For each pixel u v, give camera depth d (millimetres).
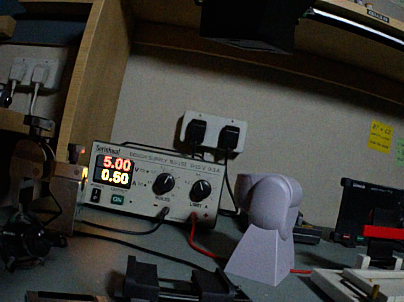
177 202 460
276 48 117
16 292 160
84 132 547
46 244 181
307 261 382
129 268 190
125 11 618
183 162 461
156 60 760
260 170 760
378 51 597
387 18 476
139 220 462
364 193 527
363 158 764
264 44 108
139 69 760
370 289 222
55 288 184
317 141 763
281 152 761
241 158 760
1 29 692
